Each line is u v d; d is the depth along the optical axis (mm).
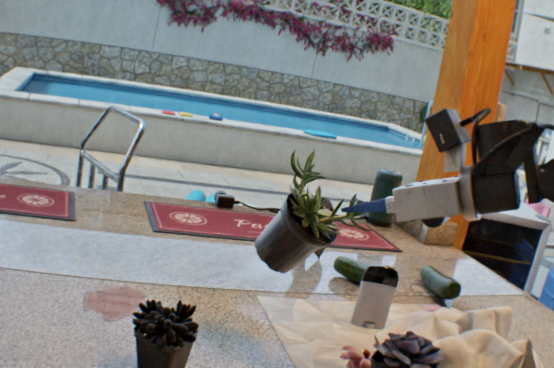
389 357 733
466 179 689
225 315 936
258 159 6799
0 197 1232
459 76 1556
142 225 1284
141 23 9806
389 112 11658
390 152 7284
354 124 10436
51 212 1219
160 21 9899
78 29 9488
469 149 1590
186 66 10212
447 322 908
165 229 1279
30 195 1297
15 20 9087
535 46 11716
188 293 989
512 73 12428
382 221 1666
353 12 10972
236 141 6665
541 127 633
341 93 11242
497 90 1573
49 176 4824
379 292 967
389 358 709
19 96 5767
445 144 694
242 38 10423
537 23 11667
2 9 8959
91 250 1075
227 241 1298
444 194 688
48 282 900
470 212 690
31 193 1313
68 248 1057
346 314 1025
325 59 11001
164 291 976
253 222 1464
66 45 9474
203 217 1422
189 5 9946
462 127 725
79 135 6102
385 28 11266
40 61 9385
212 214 1461
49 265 962
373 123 10519
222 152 6647
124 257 1080
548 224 2609
